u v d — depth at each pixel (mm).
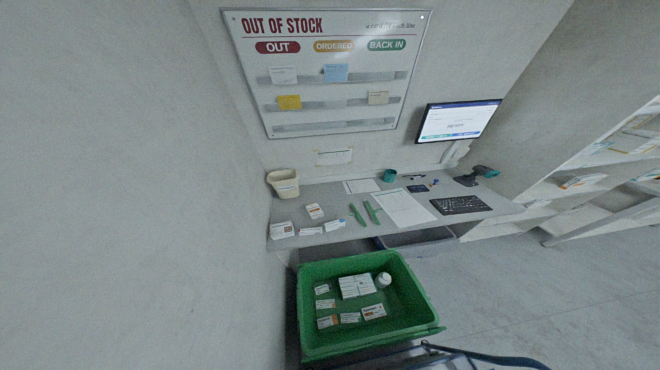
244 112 712
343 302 962
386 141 956
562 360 915
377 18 541
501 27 631
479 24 613
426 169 1185
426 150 1064
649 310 1084
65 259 156
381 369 656
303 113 736
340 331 852
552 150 729
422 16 555
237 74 609
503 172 927
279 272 854
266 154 891
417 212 862
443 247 1269
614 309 1094
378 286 1002
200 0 468
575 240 1521
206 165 406
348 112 766
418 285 809
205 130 430
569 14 621
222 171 477
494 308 1119
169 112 320
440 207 873
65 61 183
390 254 959
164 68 329
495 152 947
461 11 577
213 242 376
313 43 562
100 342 168
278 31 526
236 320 406
